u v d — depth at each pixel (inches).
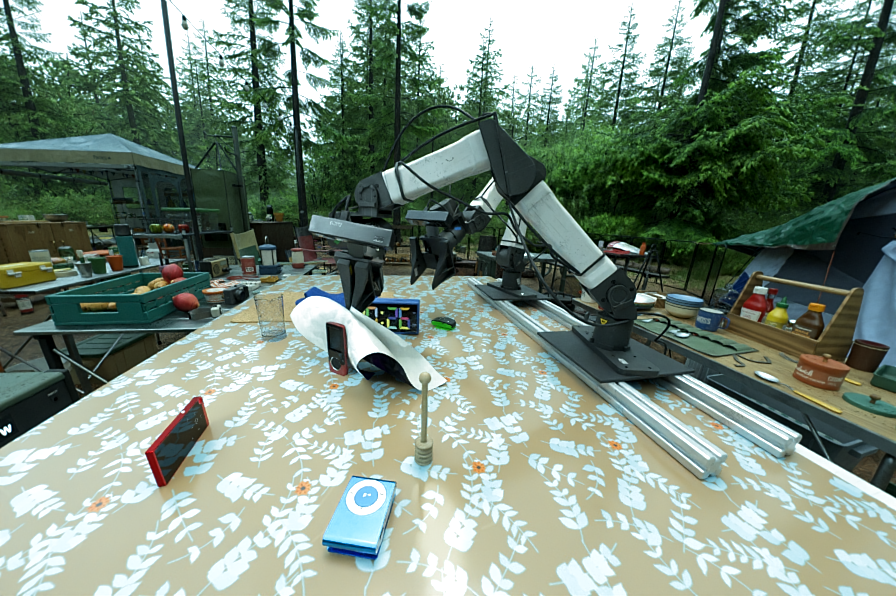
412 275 28.67
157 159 232.41
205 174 100.27
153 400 14.21
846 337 32.15
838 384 25.83
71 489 9.09
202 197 102.34
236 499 9.49
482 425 14.14
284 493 9.90
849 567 7.74
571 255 18.32
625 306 17.79
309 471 10.91
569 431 13.91
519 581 7.66
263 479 10.37
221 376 16.92
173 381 16.01
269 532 8.54
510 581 7.65
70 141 219.15
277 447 11.95
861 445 41.47
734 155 259.47
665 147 305.56
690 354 34.73
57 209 451.54
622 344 19.10
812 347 32.38
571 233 17.96
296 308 19.72
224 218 106.05
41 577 6.63
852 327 31.77
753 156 226.14
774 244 127.63
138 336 70.95
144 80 704.44
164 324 33.83
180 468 10.46
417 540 8.66
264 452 11.63
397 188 18.75
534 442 13.11
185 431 11.08
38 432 11.33
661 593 7.35
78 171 260.76
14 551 7.08
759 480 11.04
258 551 7.98
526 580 7.68
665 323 45.22
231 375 17.11
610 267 17.77
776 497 10.24
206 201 102.81
